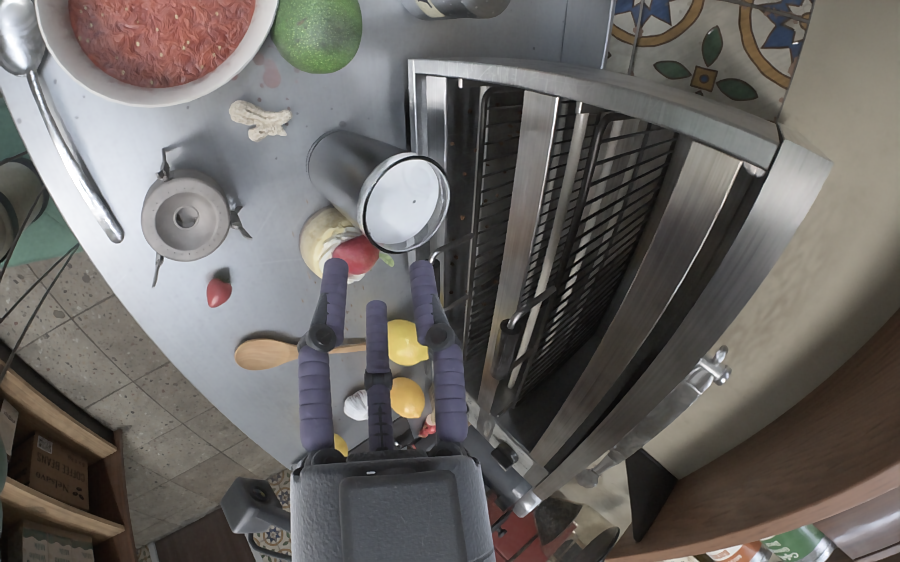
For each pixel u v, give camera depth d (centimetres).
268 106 21.4
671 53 28.1
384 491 7.2
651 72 31.4
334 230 28.1
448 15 21.4
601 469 30.3
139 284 21.1
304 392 11.8
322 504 8.8
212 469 155.2
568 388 46.2
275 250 29.0
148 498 129.1
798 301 27.1
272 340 33.0
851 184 17.8
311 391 11.8
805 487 18.1
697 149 11.5
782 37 17.3
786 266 27.4
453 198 36.5
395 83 27.1
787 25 16.2
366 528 6.5
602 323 51.7
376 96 26.8
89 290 73.6
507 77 18.0
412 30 24.6
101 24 9.2
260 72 19.4
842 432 17.3
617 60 34.0
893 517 8.8
